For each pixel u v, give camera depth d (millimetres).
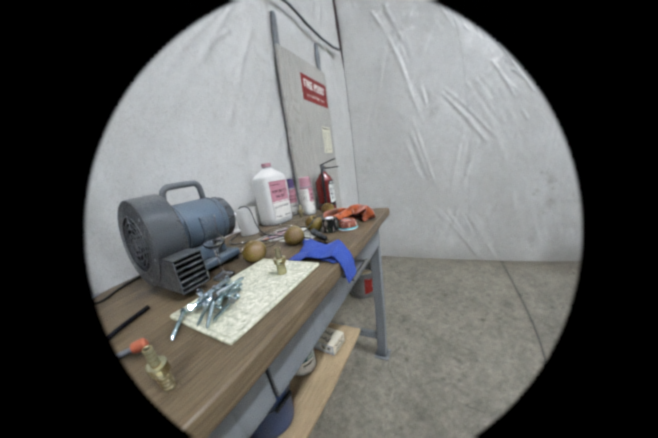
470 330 1370
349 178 2377
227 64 938
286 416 765
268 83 1207
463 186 2139
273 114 1257
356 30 2078
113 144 557
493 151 1927
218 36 869
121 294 493
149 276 481
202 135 857
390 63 2052
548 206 1840
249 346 295
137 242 474
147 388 221
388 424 903
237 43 977
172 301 440
